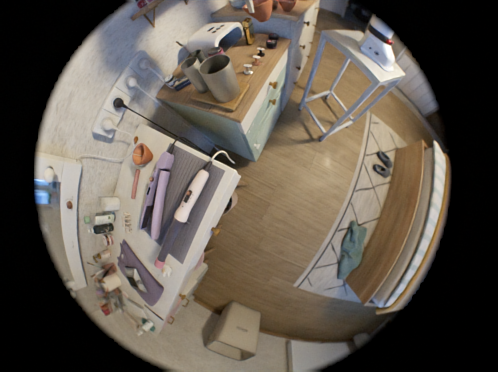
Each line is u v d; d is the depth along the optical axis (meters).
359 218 0.868
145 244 0.371
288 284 0.929
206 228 0.334
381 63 0.239
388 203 0.760
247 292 0.985
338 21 1.053
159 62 0.363
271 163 1.072
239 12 0.306
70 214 0.211
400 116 0.808
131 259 0.370
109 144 0.354
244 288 0.996
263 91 0.422
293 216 0.997
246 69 0.346
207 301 1.040
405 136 0.785
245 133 0.472
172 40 0.334
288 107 1.089
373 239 0.767
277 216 1.021
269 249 1.002
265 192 1.058
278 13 0.265
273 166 1.066
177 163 0.367
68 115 0.149
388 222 0.676
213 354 0.449
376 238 0.737
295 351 0.514
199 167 0.350
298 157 1.035
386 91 0.394
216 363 0.357
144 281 0.351
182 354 0.350
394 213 0.643
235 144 0.719
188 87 0.399
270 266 0.982
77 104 0.166
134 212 0.392
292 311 0.871
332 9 0.982
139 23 0.170
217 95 0.316
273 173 1.061
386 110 0.865
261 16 0.165
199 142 0.952
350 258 0.782
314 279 0.884
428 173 0.361
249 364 0.394
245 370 0.320
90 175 0.308
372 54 0.246
